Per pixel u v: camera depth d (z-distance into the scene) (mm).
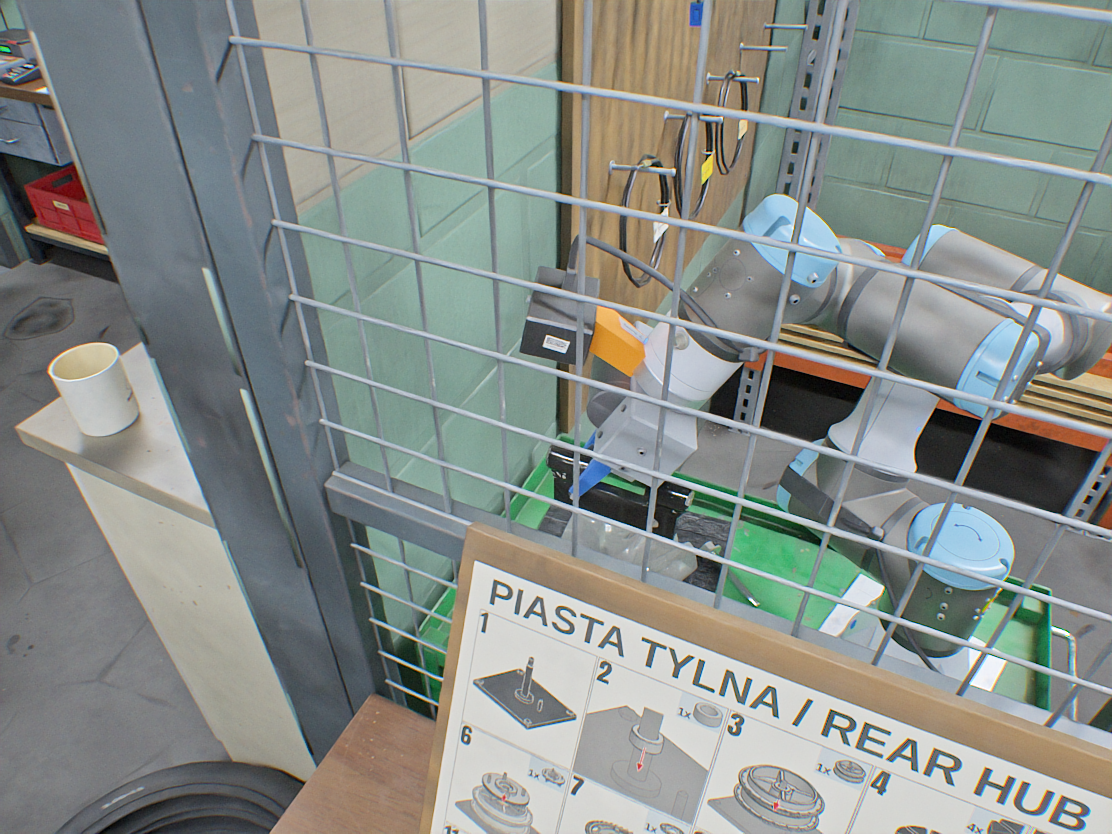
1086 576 1939
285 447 567
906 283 323
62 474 2203
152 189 464
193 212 460
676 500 625
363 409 685
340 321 621
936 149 285
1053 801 383
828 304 531
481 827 536
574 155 896
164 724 1630
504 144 778
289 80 497
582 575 461
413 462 792
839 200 2320
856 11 1959
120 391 981
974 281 663
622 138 1020
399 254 432
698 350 529
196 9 373
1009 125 2009
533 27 764
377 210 623
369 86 570
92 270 3092
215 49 389
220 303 501
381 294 661
